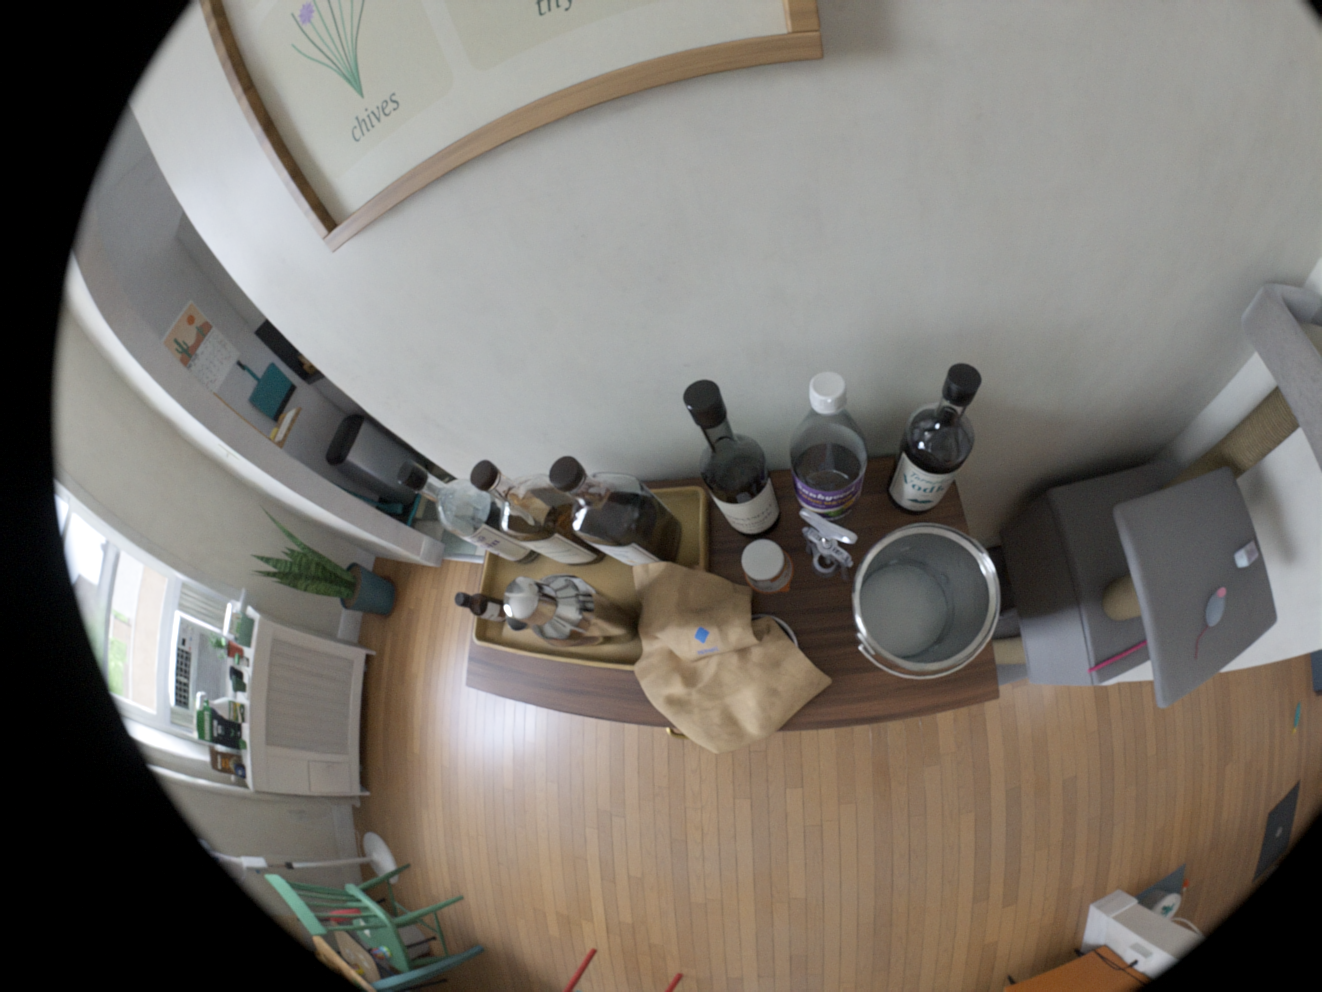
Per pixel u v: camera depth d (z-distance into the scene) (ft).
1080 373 1.428
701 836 2.703
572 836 2.682
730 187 0.838
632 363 1.344
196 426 1.496
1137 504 1.216
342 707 3.061
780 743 3.302
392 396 1.412
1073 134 0.624
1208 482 1.130
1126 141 0.588
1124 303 1.067
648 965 1.411
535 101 0.563
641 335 1.235
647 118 0.682
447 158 0.613
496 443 1.781
